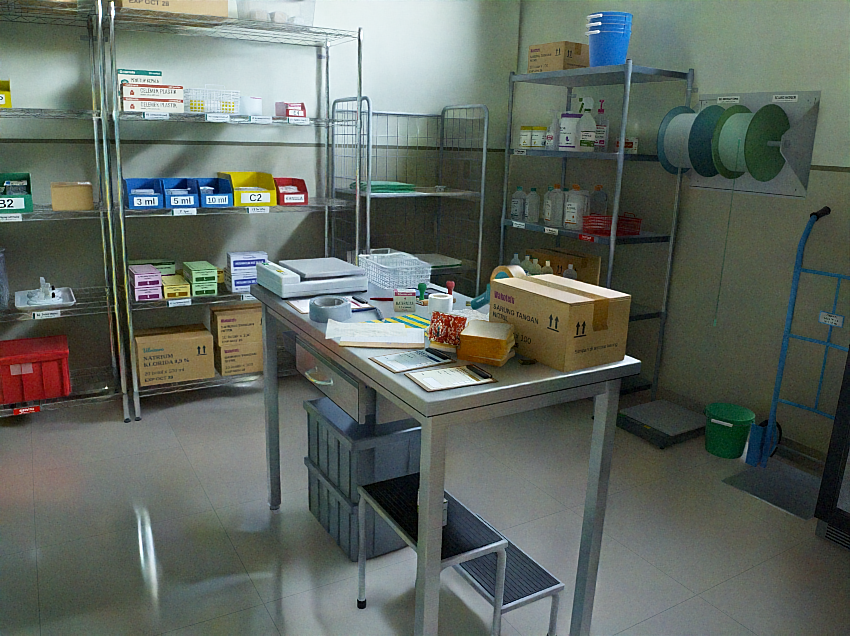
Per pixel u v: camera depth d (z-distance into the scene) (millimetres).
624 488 2733
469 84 4272
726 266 3220
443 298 1965
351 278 2200
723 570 2195
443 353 1575
